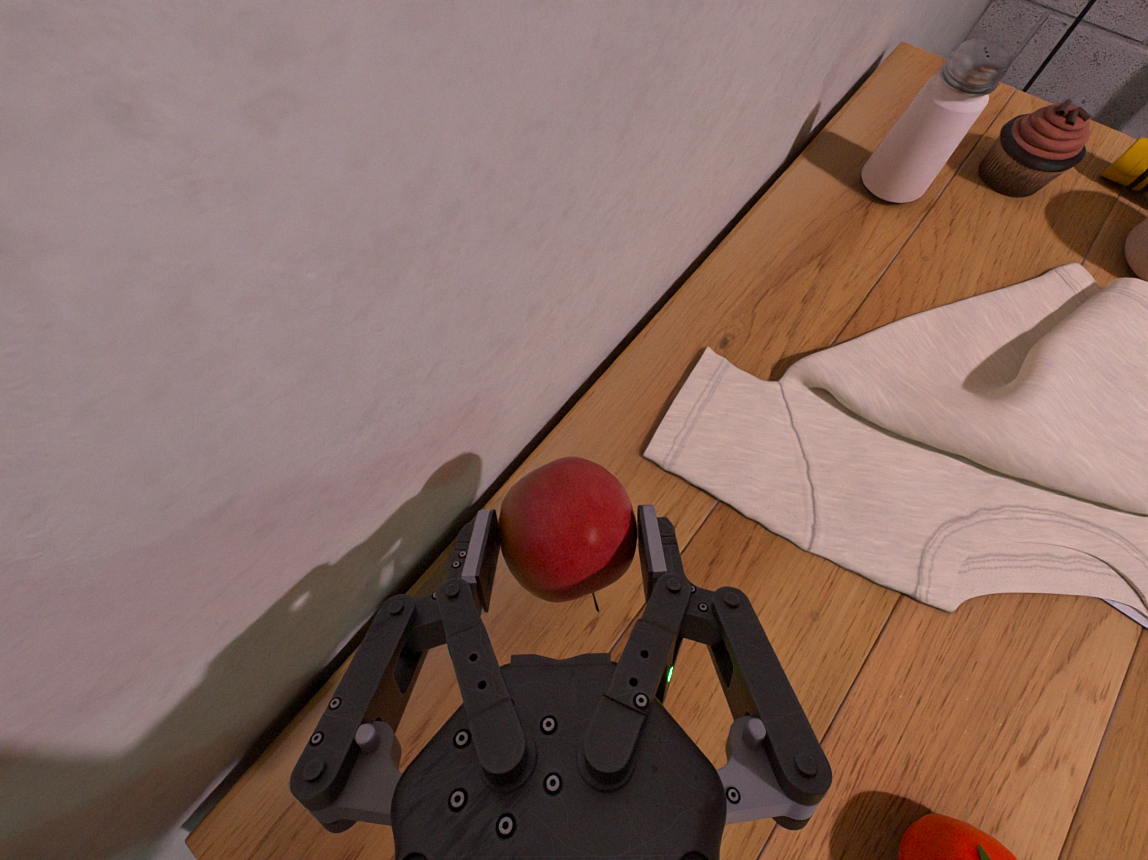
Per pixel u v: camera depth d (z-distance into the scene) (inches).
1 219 2.85
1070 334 13.35
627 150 8.23
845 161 17.37
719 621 5.95
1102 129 17.81
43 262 3.11
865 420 13.43
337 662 12.40
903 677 11.22
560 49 5.57
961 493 12.55
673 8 6.82
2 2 2.39
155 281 3.70
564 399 14.21
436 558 13.73
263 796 10.53
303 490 6.80
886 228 16.20
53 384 3.57
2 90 2.56
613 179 8.46
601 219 9.03
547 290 9.04
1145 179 15.88
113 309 3.59
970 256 15.72
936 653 11.40
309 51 3.58
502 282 7.63
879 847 10.06
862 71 19.39
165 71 3.02
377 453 7.77
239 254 4.08
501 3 4.60
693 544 12.41
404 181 4.96
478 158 5.59
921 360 14.06
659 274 14.15
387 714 5.66
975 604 11.79
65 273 3.24
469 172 5.61
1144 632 11.52
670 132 9.10
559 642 11.59
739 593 6.21
